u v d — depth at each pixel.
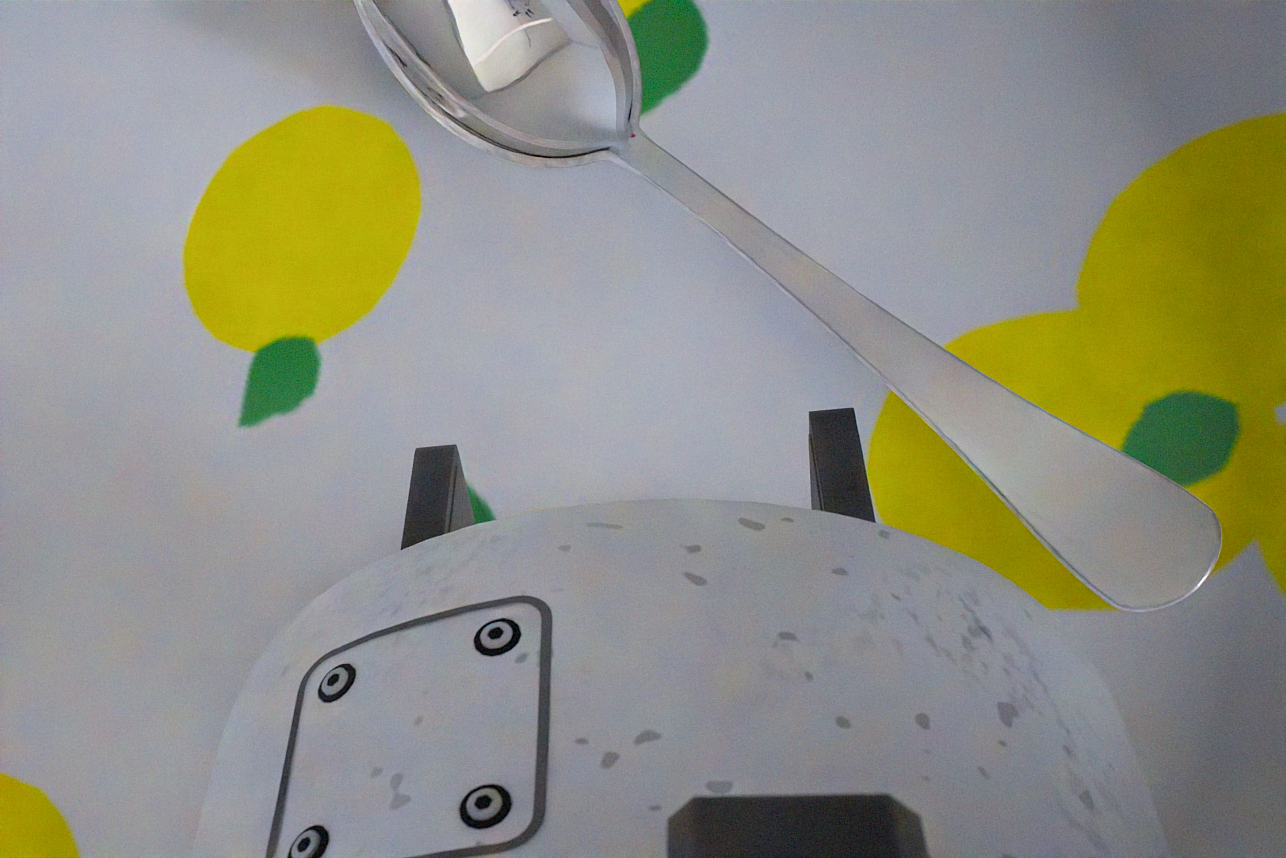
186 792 0.228
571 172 0.227
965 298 0.216
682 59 0.225
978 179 0.217
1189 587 0.188
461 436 0.226
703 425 0.220
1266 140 0.211
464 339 0.227
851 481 0.140
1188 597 0.208
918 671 0.108
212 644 0.230
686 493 0.220
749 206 0.222
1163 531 0.190
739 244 0.210
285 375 0.231
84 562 0.234
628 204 0.225
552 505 0.223
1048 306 0.214
